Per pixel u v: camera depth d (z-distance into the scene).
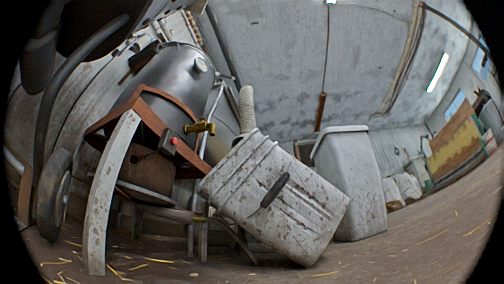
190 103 0.409
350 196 0.504
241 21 1.476
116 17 0.121
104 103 0.491
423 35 0.966
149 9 0.176
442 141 1.172
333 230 0.271
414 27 0.952
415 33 1.009
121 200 0.264
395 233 0.300
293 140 3.865
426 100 2.193
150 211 0.290
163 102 0.324
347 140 0.627
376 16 1.119
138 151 0.273
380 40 1.426
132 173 0.246
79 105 0.341
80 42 0.125
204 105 0.526
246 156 0.361
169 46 0.461
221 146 0.831
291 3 1.249
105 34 0.112
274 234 0.274
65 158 0.097
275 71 2.160
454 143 0.783
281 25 1.523
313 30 1.542
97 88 0.435
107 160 0.144
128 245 0.273
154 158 0.302
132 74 0.669
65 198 0.095
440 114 2.186
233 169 0.343
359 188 0.513
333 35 1.559
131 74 0.661
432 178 1.237
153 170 0.291
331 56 1.857
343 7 1.168
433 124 2.583
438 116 2.293
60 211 0.075
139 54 0.605
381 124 3.216
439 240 0.081
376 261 0.164
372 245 0.283
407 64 1.607
